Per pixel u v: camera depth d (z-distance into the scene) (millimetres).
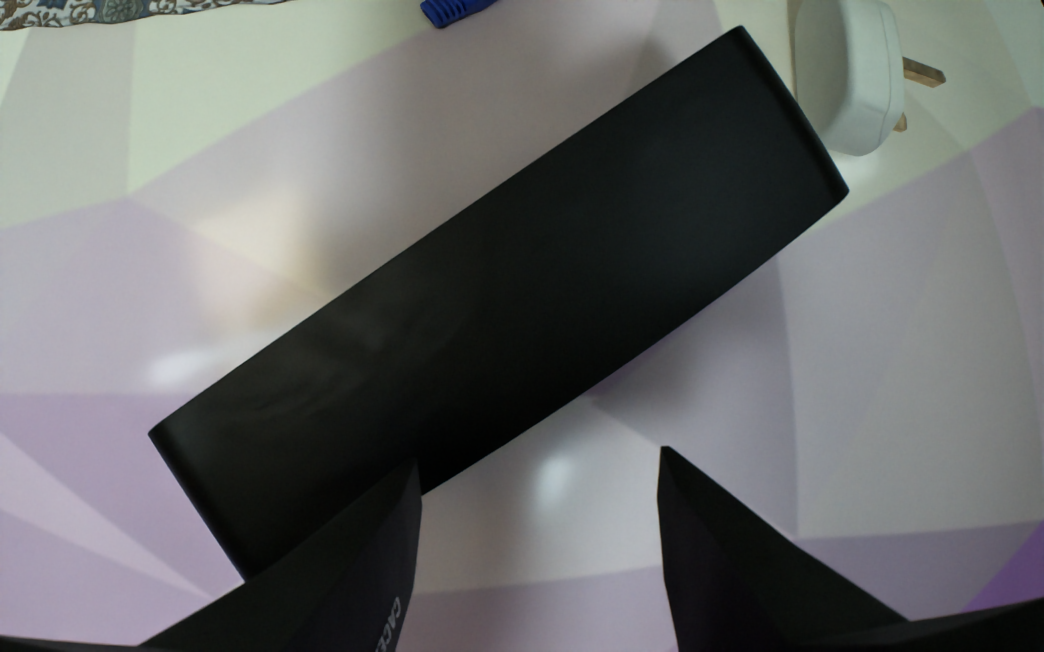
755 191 119
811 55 177
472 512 239
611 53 213
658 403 221
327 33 236
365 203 239
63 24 259
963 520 188
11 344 278
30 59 266
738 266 122
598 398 226
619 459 225
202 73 248
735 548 78
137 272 261
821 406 205
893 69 144
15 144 270
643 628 227
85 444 273
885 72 145
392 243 238
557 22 217
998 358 180
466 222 135
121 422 268
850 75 151
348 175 239
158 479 266
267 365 147
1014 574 179
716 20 202
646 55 210
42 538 283
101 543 275
